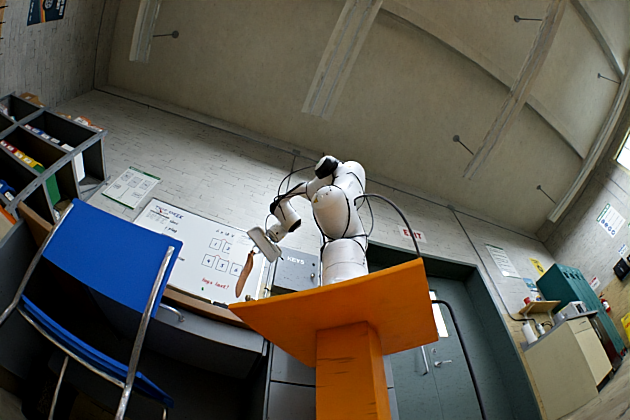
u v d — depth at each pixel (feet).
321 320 1.334
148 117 8.451
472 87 10.371
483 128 11.441
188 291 3.982
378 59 9.779
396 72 10.072
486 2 8.229
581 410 2.177
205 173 7.355
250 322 1.353
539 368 4.676
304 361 1.724
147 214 5.039
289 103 10.634
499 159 12.388
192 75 9.627
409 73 10.093
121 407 0.692
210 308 1.959
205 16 8.346
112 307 1.716
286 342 1.507
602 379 2.674
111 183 5.154
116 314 1.796
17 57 2.765
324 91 8.293
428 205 11.910
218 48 9.150
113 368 0.935
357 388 1.012
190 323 1.819
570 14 7.784
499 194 13.643
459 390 4.941
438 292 8.281
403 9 7.871
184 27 8.456
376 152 11.993
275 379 1.725
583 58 8.992
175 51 8.955
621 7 6.395
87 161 4.729
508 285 8.637
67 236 1.327
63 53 5.184
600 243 10.064
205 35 8.783
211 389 2.731
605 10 6.978
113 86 9.230
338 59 7.749
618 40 7.786
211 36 8.841
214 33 8.790
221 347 1.934
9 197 1.794
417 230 9.573
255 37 9.069
